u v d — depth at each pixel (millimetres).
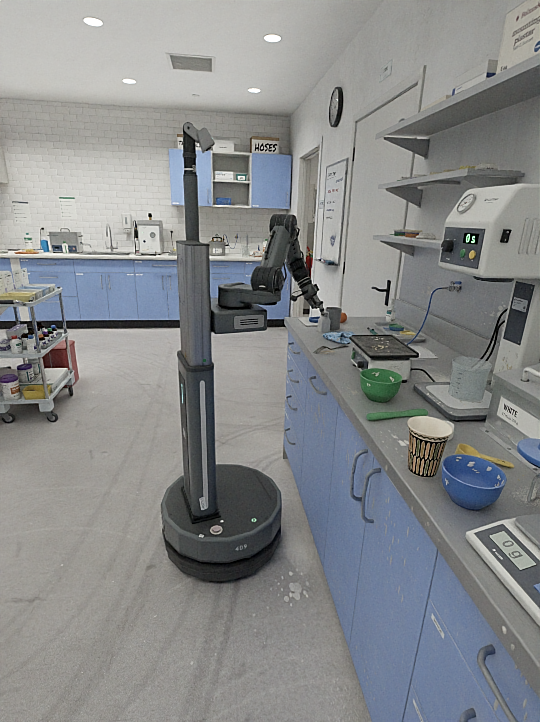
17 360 4073
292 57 3303
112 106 4939
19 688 1282
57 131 4947
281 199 5260
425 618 826
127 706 1244
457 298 1744
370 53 2630
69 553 1793
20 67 3721
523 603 573
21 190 5101
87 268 4958
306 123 4388
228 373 3898
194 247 1323
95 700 1256
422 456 848
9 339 2883
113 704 1248
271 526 1673
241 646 1427
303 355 1895
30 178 5072
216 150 5019
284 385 3657
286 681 1323
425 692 832
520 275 1006
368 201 2720
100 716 1217
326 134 3651
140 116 5014
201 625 1496
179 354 1579
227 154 5093
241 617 1530
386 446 984
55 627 1473
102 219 5338
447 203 1811
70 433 2763
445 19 1797
